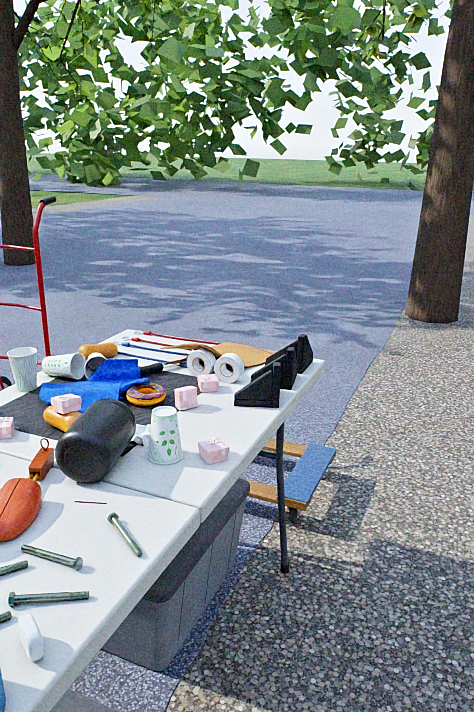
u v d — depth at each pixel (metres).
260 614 1.839
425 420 3.164
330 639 1.749
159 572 0.993
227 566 1.966
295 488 2.272
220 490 1.201
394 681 1.612
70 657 0.787
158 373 1.761
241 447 1.342
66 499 1.136
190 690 1.577
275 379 1.517
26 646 0.765
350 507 2.393
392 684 1.603
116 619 0.879
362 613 1.849
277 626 1.794
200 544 1.661
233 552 1.992
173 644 1.635
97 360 1.772
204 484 1.194
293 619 1.822
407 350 4.245
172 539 1.029
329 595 1.922
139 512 1.100
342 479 2.594
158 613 1.509
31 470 1.187
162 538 1.028
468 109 4.417
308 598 1.908
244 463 1.314
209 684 1.595
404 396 3.464
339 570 2.036
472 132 4.481
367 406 3.324
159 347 1.986
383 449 2.855
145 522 1.071
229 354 1.693
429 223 4.740
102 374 1.665
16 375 1.596
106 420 1.209
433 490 2.520
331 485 2.547
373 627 1.795
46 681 0.750
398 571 2.035
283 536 1.973
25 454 1.296
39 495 1.099
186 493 1.162
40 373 1.748
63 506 1.113
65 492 1.158
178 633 1.652
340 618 1.828
